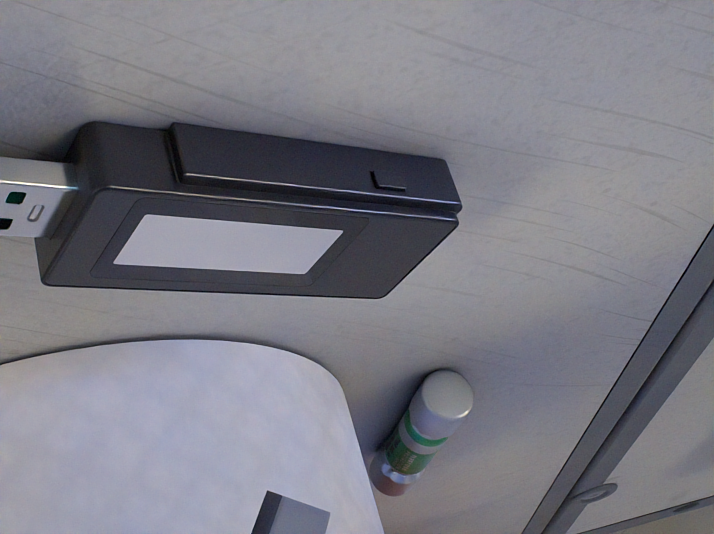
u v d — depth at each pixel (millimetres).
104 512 181
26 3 123
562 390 297
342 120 159
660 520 543
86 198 140
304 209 156
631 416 337
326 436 218
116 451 187
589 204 204
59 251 148
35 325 186
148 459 188
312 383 224
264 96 149
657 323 270
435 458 319
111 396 192
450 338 243
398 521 371
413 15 143
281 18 136
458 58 154
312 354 229
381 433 286
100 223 144
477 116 168
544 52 158
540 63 160
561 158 186
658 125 186
